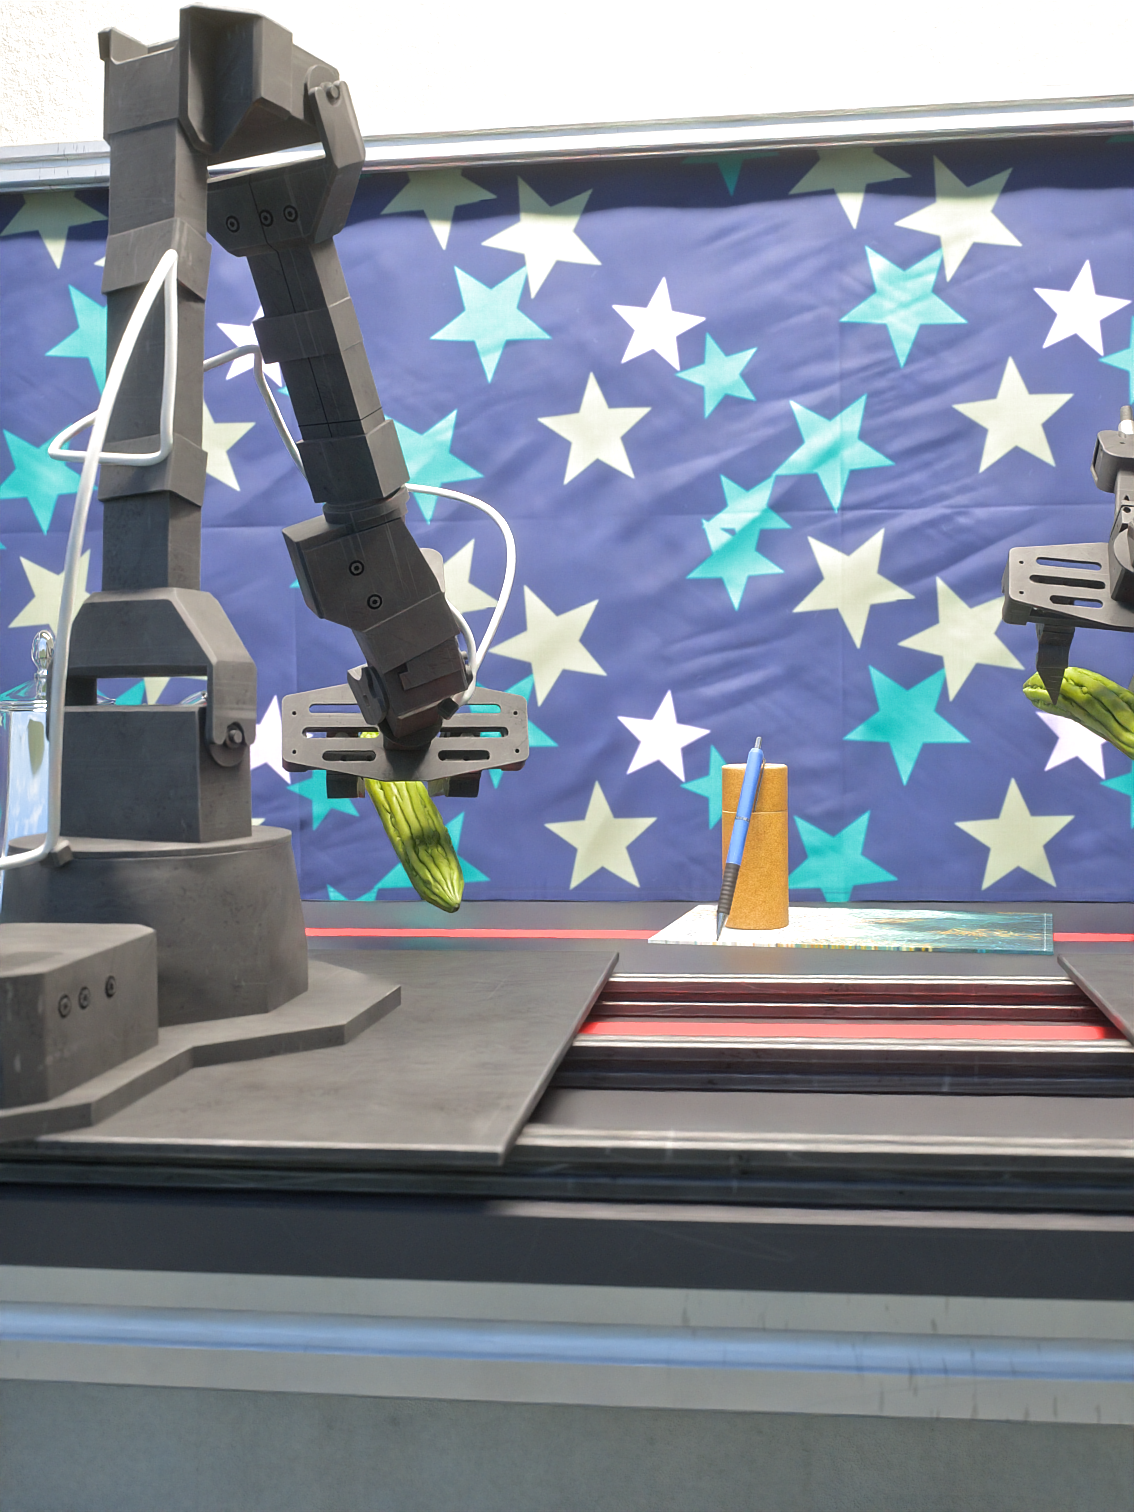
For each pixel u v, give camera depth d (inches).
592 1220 21.60
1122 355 48.71
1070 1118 25.74
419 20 52.48
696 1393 21.93
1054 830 49.58
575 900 53.11
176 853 27.00
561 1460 54.00
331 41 52.87
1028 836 49.56
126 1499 55.99
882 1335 21.99
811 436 49.83
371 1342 22.74
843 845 50.28
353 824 52.14
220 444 52.31
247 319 52.07
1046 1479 52.03
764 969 39.09
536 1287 22.14
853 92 50.89
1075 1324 21.26
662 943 42.99
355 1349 22.54
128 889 26.75
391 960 35.00
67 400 52.92
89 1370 23.00
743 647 50.43
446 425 51.47
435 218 51.14
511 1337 22.63
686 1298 21.89
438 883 40.15
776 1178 21.86
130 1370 22.92
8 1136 21.56
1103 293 48.74
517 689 51.44
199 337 29.01
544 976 32.89
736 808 44.35
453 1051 26.43
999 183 49.00
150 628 28.29
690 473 50.53
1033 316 48.91
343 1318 22.92
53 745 25.45
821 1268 21.25
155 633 28.23
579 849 51.44
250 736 28.47
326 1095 23.75
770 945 42.21
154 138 28.70
